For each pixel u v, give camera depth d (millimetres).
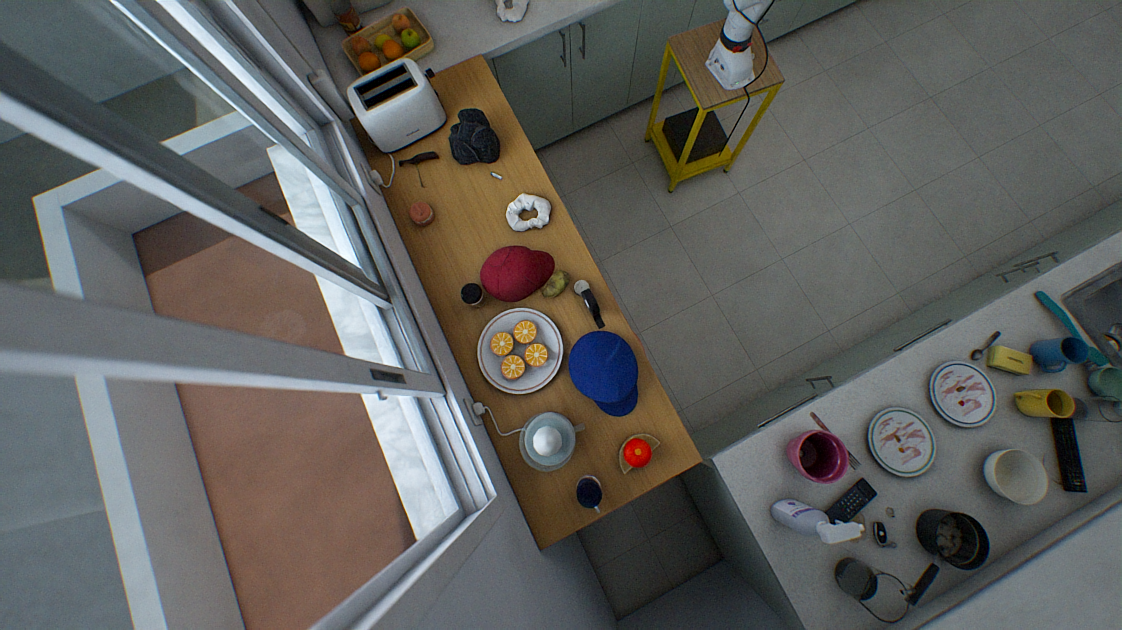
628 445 1238
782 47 2701
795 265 2384
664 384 2252
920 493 1284
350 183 1313
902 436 1314
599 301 1411
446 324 1403
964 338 1384
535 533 1259
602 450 1308
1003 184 2471
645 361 1365
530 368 1358
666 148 2391
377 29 1666
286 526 2134
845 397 1350
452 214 1488
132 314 369
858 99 2610
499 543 952
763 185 2494
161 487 1971
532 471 1298
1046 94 2596
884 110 2590
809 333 2299
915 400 1344
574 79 2087
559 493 1283
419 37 1619
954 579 1233
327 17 1665
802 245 2409
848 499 1264
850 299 2336
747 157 2536
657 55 2219
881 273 2366
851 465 1302
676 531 2096
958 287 2341
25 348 282
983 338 1383
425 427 1117
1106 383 1339
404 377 916
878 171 2502
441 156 1539
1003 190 2462
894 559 1247
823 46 2698
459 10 1704
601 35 1915
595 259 2411
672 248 2418
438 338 1309
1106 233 1728
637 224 2454
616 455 1304
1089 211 2426
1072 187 2459
